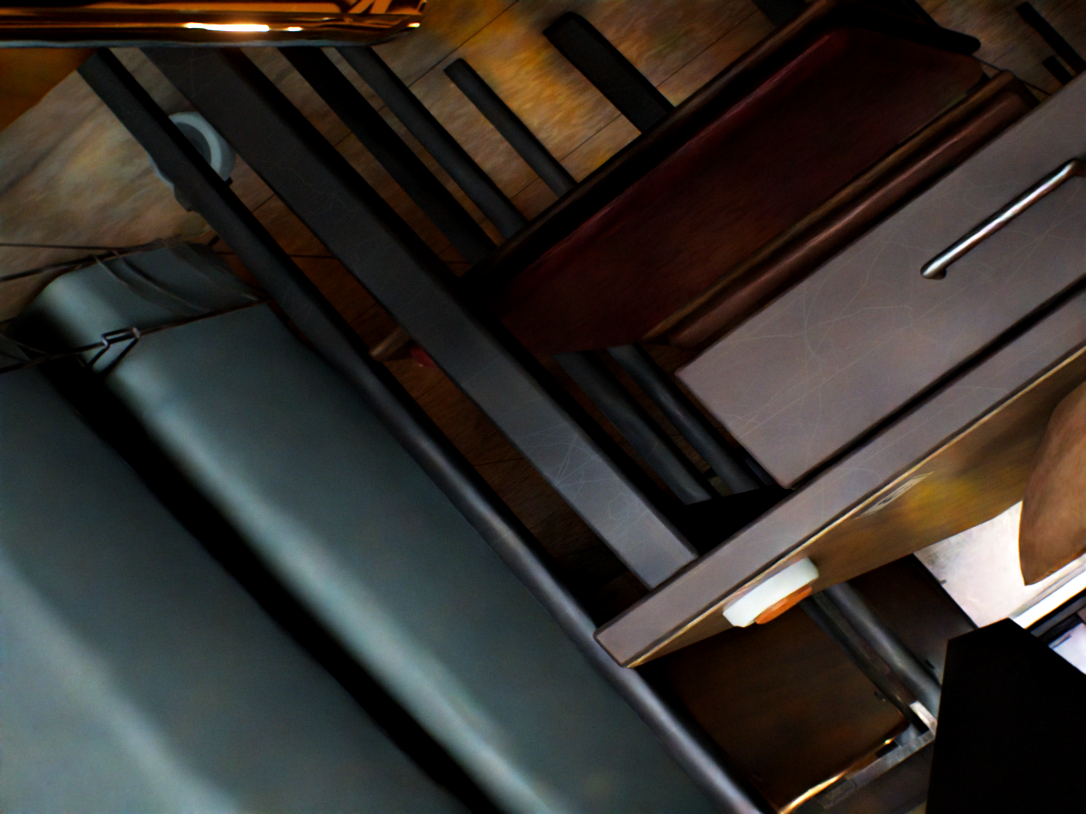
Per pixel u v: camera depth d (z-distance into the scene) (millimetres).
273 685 1879
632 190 1604
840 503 1436
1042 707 52
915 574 2429
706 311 2157
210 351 2125
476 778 1991
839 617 6863
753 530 1453
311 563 2031
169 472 2075
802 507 1443
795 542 1445
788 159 1735
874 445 1429
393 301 1551
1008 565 6306
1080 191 1394
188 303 2120
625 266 1733
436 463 1666
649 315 1934
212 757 1797
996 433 1544
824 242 2132
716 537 1585
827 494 1439
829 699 1845
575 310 1764
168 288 2153
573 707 2051
